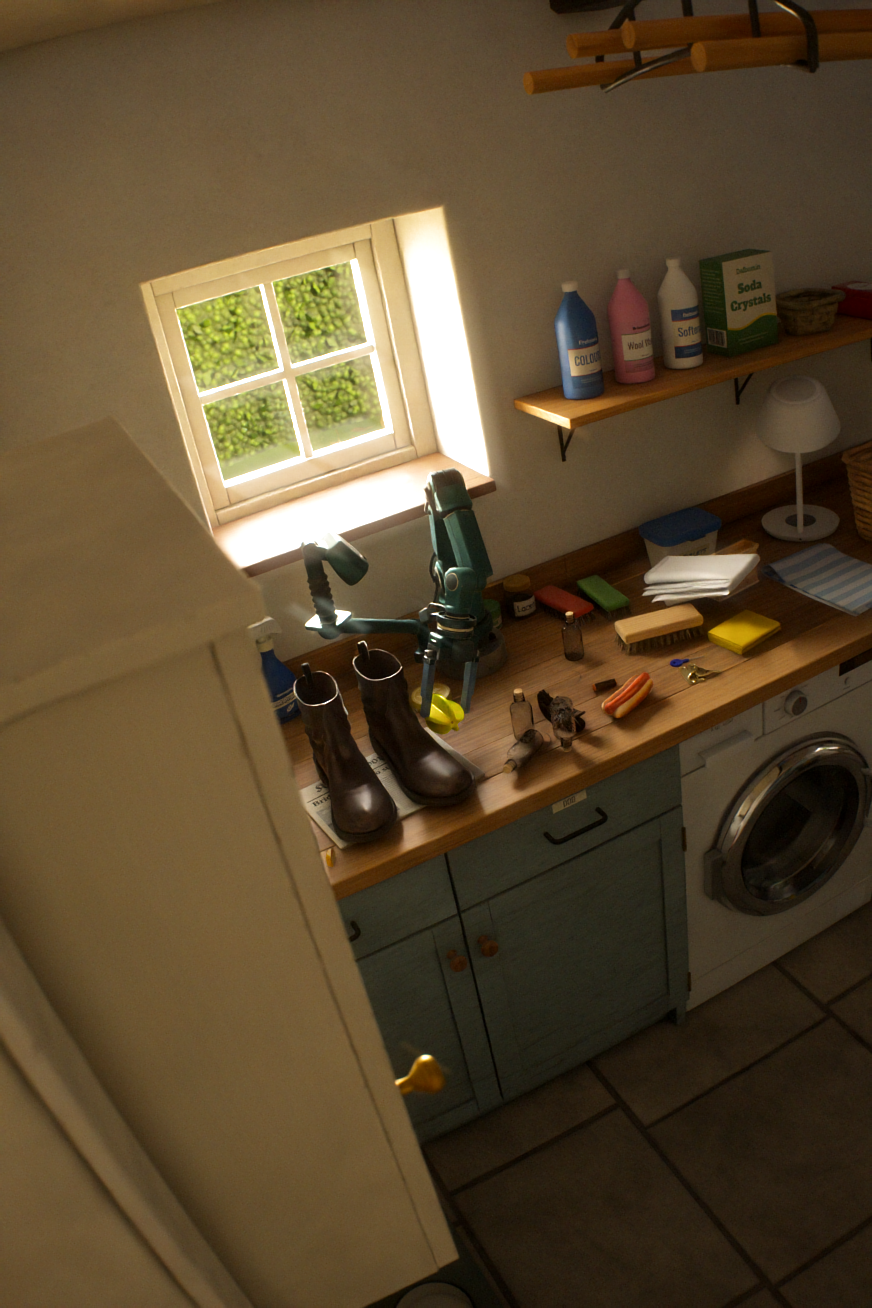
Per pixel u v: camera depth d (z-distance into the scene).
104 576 0.509
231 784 0.502
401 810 1.711
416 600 2.191
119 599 0.479
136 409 1.781
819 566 2.161
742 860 2.051
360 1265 0.723
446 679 2.062
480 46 1.752
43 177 1.548
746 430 2.387
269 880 0.536
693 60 0.876
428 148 1.800
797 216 2.201
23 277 1.603
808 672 1.871
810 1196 1.815
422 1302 1.780
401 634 2.186
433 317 2.099
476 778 1.751
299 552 2.004
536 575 2.272
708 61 0.862
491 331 2.009
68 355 1.690
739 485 2.446
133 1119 0.565
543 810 1.761
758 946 2.290
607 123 1.920
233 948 0.544
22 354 1.656
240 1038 0.573
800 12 0.867
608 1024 2.118
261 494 2.244
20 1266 0.457
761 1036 2.186
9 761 0.447
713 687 1.856
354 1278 0.728
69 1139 0.448
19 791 0.455
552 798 1.714
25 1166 0.431
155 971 0.528
